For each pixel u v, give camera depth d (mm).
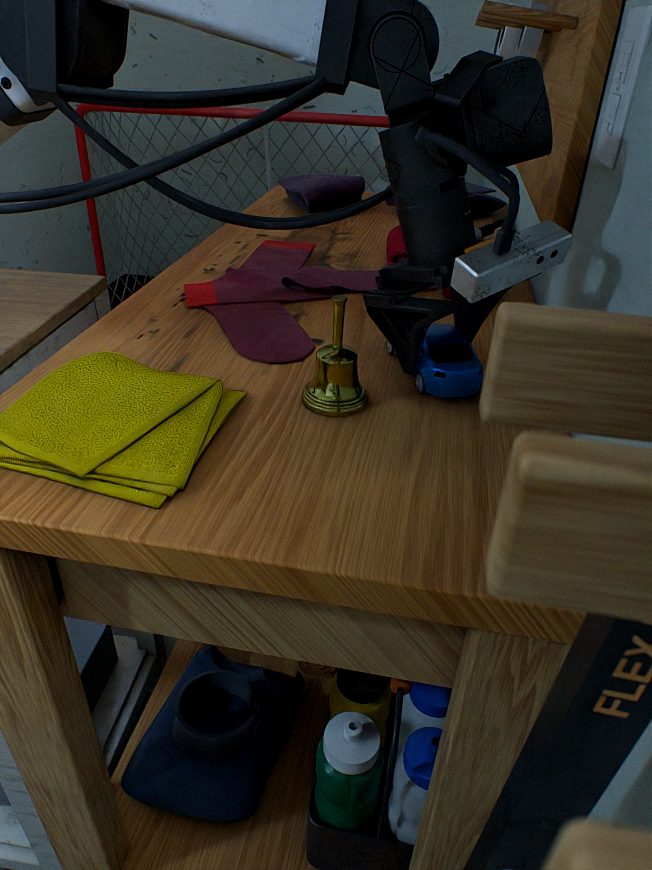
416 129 448
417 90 424
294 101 414
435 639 469
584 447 128
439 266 472
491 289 434
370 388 580
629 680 204
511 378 201
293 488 448
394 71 420
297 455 484
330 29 410
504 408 207
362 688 713
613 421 203
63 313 678
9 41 431
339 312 509
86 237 2582
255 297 755
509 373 201
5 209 402
